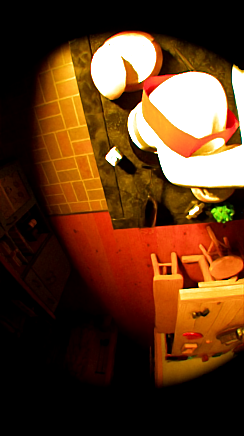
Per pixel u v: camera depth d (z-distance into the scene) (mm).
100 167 452
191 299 1125
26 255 1484
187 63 298
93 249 1997
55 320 3248
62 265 1876
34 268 1404
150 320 3074
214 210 466
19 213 1298
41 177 1495
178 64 305
